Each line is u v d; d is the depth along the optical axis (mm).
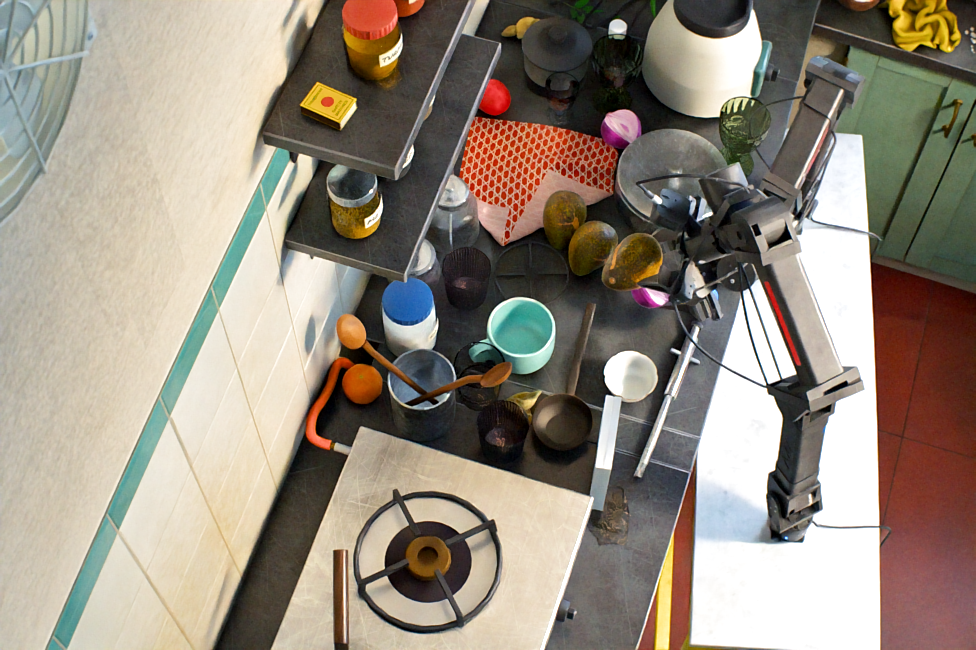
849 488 2358
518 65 2698
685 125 2636
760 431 2407
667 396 2367
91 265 1377
